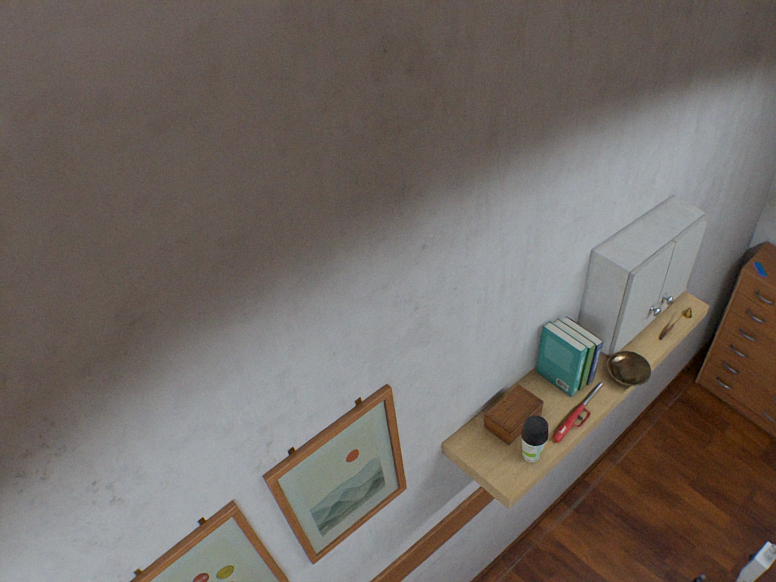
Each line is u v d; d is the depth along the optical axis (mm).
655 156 1622
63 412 664
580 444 2797
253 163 710
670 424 3489
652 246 1691
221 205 711
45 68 393
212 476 1001
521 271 1438
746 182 2523
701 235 1885
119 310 667
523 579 2853
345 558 1614
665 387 3593
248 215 757
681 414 3541
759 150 2414
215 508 1054
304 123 732
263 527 1218
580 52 1072
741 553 2952
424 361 1345
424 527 1924
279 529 1272
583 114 1223
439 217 1086
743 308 3094
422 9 739
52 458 679
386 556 1827
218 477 1016
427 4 739
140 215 617
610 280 1680
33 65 378
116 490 820
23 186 456
